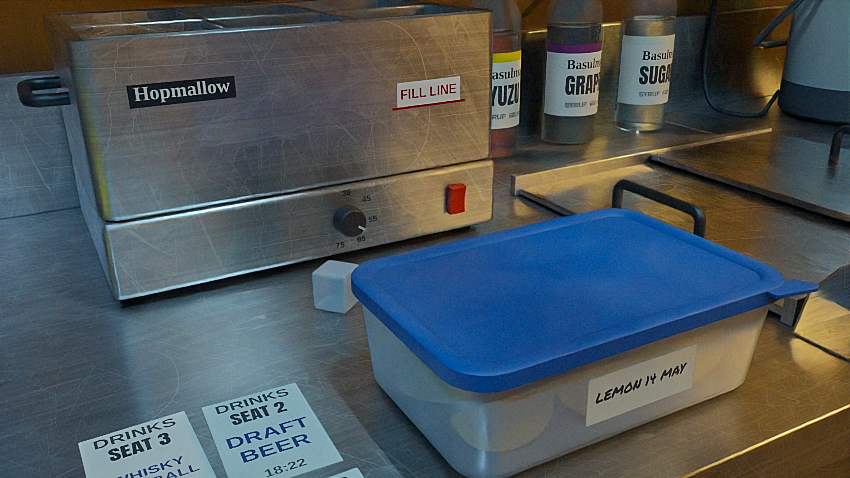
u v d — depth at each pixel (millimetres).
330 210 627
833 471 546
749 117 1113
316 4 788
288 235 616
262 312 568
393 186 648
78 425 441
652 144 990
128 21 710
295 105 584
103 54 509
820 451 446
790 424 429
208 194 574
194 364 501
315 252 633
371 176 636
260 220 600
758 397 454
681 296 420
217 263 595
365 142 622
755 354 499
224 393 468
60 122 765
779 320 542
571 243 494
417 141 645
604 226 521
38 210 782
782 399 452
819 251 632
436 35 621
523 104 1027
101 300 593
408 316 398
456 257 476
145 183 549
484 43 645
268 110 575
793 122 1083
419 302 419
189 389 473
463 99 653
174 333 541
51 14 673
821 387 463
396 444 418
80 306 584
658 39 997
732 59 1187
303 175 605
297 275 629
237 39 547
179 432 431
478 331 387
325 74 587
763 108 1171
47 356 515
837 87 1038
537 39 1004
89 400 464
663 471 393
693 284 434
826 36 1033
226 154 570
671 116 1135
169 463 406
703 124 1085
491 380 347
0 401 466
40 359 511
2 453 419
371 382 476
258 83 565
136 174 544
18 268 654
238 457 409
